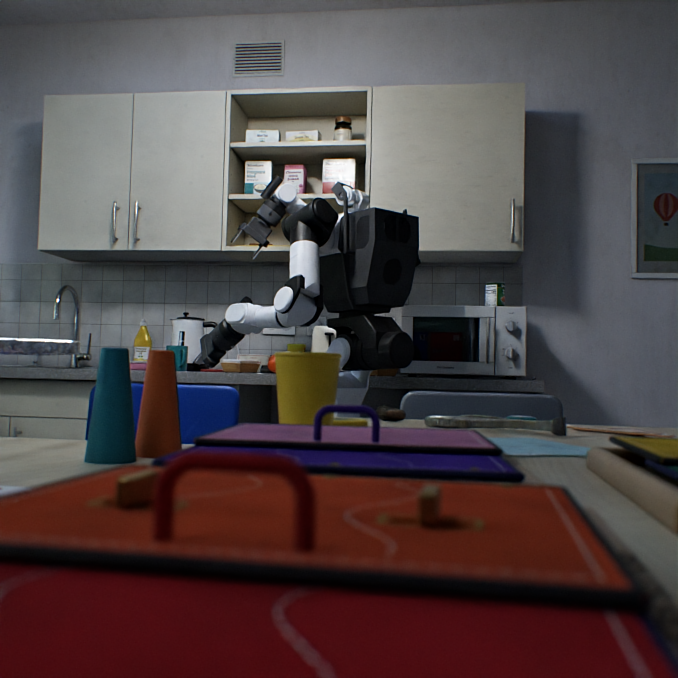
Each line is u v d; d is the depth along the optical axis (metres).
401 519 0.274
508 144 2.961
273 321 2.281
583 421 3.176
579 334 3.198
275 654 0.153
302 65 3.429
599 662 0.153
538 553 0.224
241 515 0.272
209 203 3.115
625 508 0.486
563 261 3.223
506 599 0.191
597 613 0.185
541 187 3.253
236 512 0.277
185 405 1.940
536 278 3.235
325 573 0.199
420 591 0.195
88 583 0.200
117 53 3.556
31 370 2.861
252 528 0.250
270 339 3.369
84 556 0.212
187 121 3.148
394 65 3.371
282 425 0.724
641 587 0.189
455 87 3.002
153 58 3.530
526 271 3.242
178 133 3.150
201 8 3.430
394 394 3.290
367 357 2.364
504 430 1.159
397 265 2.494
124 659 0.149
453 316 2.832
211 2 3.372
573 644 0.163
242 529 0.248
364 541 0.235
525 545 0.235
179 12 3.474
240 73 3.459
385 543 0.233
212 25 3.499
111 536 0.233
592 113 3.241
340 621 0.175
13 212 3.583
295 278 2.221
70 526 0.246
